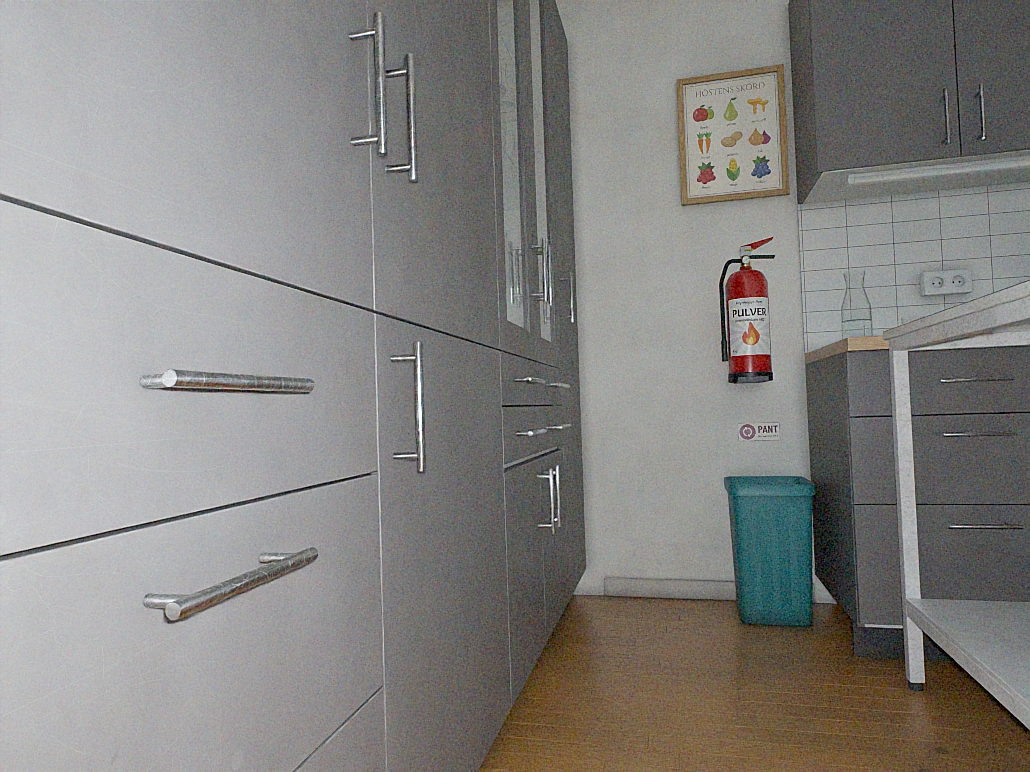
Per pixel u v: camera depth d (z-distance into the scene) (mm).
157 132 475
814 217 2367
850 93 2030
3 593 354
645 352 2504
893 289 2301
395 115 898
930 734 1404
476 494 1190
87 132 417
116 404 430
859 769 1281
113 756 417
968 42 1957
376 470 799
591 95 2578
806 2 2111
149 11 472
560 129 2334
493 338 1346
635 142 2533
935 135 1972
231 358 544
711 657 1869
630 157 2536
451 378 1082
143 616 445
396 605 839
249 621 553
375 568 785
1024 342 1576
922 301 2278
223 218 542
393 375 858
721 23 2468
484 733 1180
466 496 1134
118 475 430
